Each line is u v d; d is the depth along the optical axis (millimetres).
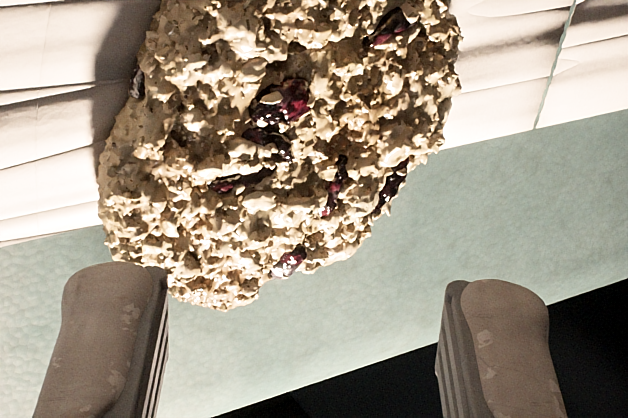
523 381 163
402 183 249
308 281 272
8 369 234
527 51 270
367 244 277
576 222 323
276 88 212
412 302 299
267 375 282
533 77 276
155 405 173
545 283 331
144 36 209
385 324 298
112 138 209
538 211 310
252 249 231
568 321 1110
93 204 221
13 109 201
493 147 286
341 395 1338
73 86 205
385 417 1285
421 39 230
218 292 236
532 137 292
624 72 295
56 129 208
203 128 208
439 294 304
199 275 230
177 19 201
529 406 160
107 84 209
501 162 290
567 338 1096
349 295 283
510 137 287
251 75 206
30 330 232
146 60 204
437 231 290
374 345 301
